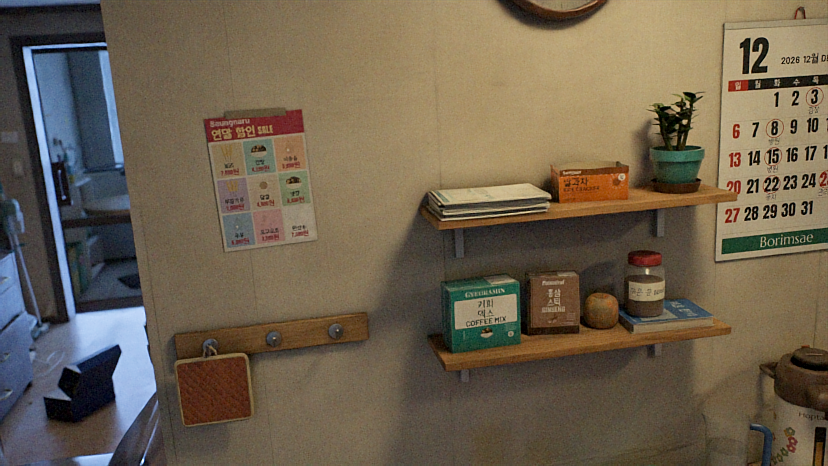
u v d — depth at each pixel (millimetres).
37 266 5337
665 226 1639
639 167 1597
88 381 3825
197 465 1549
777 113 1626
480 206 1377
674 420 1755
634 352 1694
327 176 1471
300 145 1445
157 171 1406
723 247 1672
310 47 1411
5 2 4655
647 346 1697
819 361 1589
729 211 1655
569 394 1685
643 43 1538
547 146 1546
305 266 1502
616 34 1522
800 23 1589
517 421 1674
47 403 3854
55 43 5035
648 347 1698
